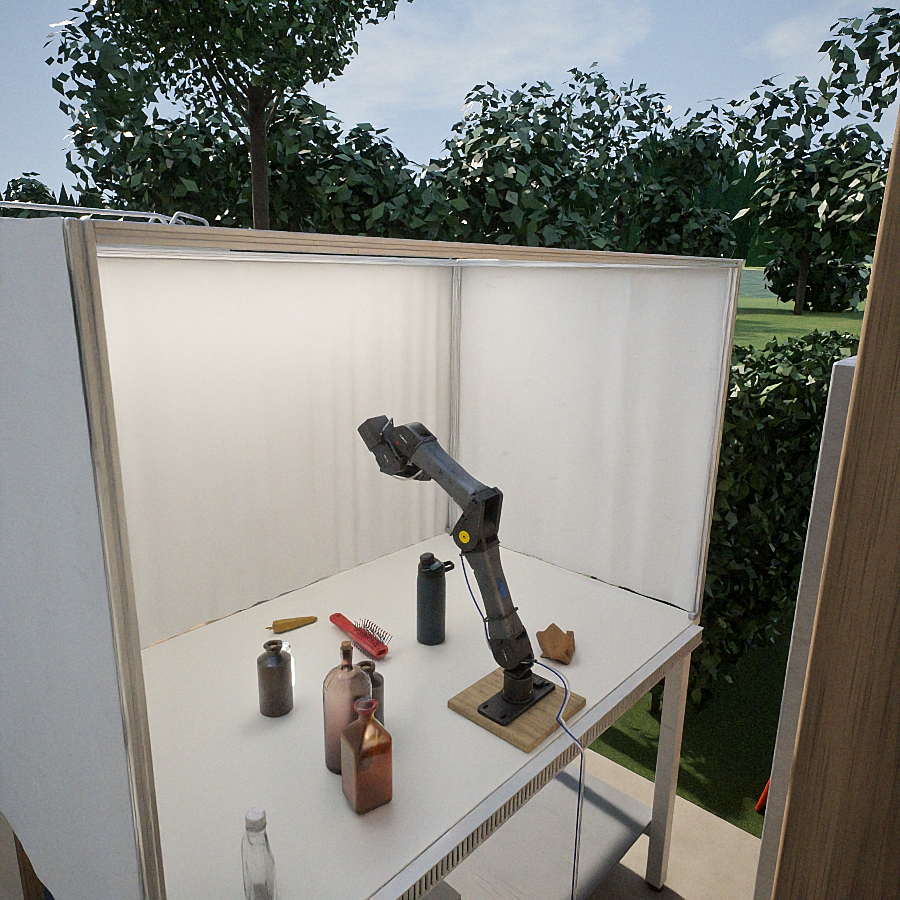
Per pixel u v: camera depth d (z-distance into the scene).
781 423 2.806
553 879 1.850
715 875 2.153
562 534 2.163
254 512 1.864
